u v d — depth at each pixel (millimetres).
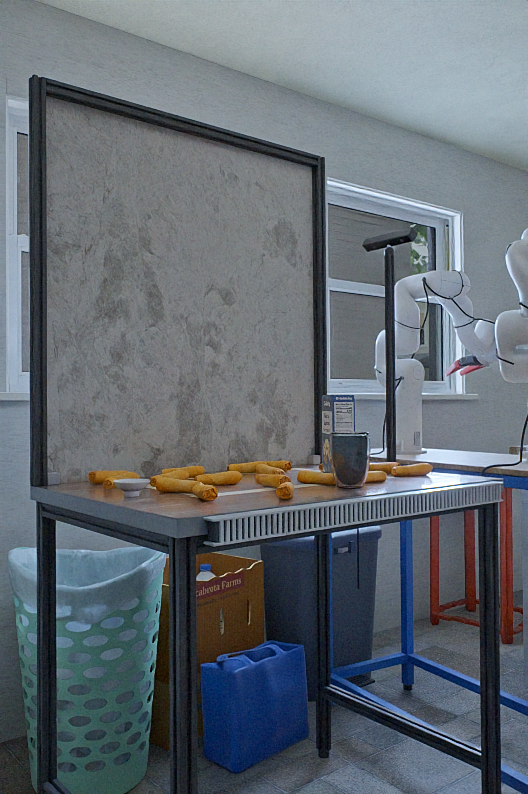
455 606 3582
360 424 3304
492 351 2610
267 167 2109
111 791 1936
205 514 1196
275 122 3019
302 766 2112
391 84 3037
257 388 2073
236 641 2429
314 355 2208
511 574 3169
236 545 1241
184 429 1916
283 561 2601
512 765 2108
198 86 2782
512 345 1943
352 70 2907
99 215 1772
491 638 1703
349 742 2259
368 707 2010
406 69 2902
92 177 1762
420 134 3602
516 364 1940
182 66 2739
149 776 2062
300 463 2171
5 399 2259
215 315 1985
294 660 2284
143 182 1851
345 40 2666
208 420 1965
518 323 1897
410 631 2667
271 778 2045
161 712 2234
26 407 2346
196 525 1178
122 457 1801
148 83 2646
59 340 1703
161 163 1885
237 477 1635
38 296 1642
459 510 1633
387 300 1956
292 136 3076
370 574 2709
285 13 2479
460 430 3764
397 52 2760
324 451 1845
